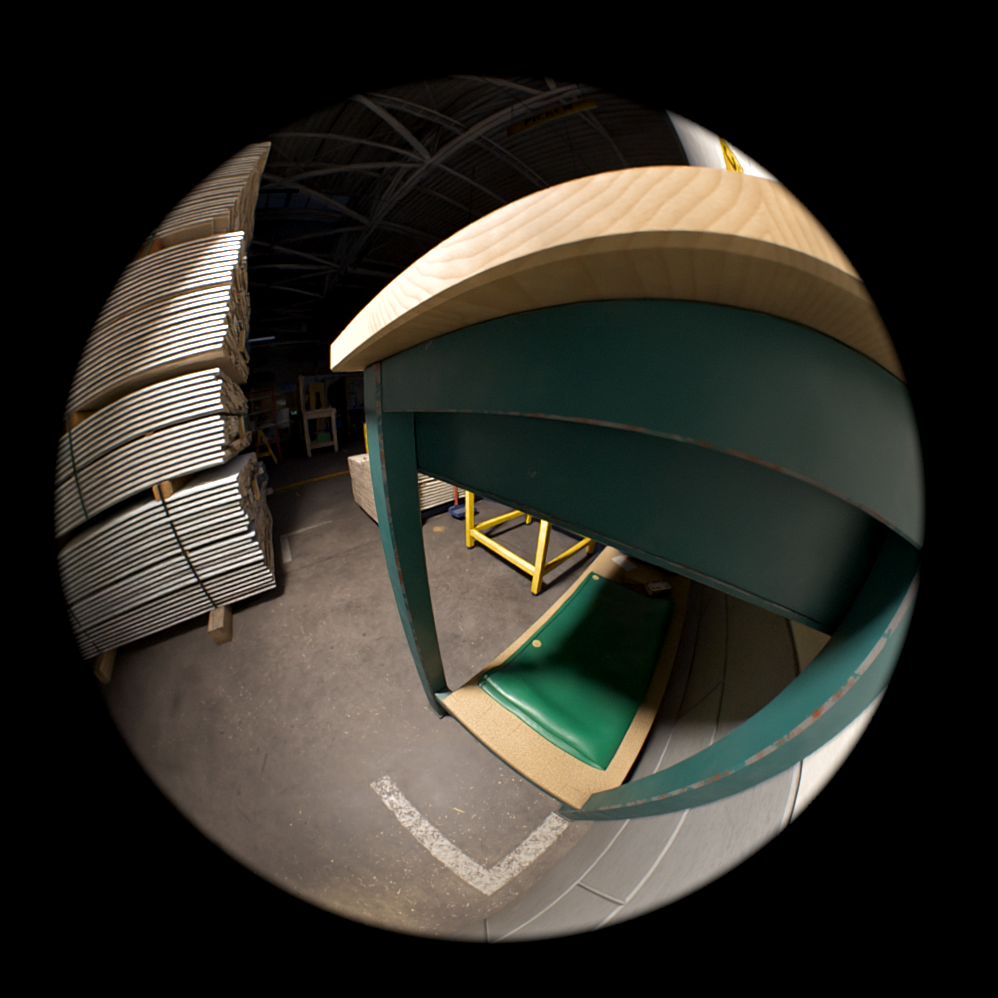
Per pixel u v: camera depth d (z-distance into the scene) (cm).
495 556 138.4
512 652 60.9
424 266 9.2
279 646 67.3
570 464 16.7
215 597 63.3
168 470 39.8
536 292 8.3
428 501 171.1
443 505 188.1
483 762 44.3
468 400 15.4
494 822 27.7
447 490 180.3
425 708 58.9
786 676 11.1
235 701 39.0
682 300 5.7
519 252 5.9
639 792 13.6
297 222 311.0
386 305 12.5
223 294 31.8
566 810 25.7
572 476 16.8
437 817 28.1
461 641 84.8
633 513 14.3
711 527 10.8
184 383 35.6
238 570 71.5
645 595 78.3
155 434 31.5
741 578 9.7
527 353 11.4
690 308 5.6
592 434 14.9
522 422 18.5
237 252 25.0
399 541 32.1
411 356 18.5
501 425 20.0
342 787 30.0
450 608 100.6
